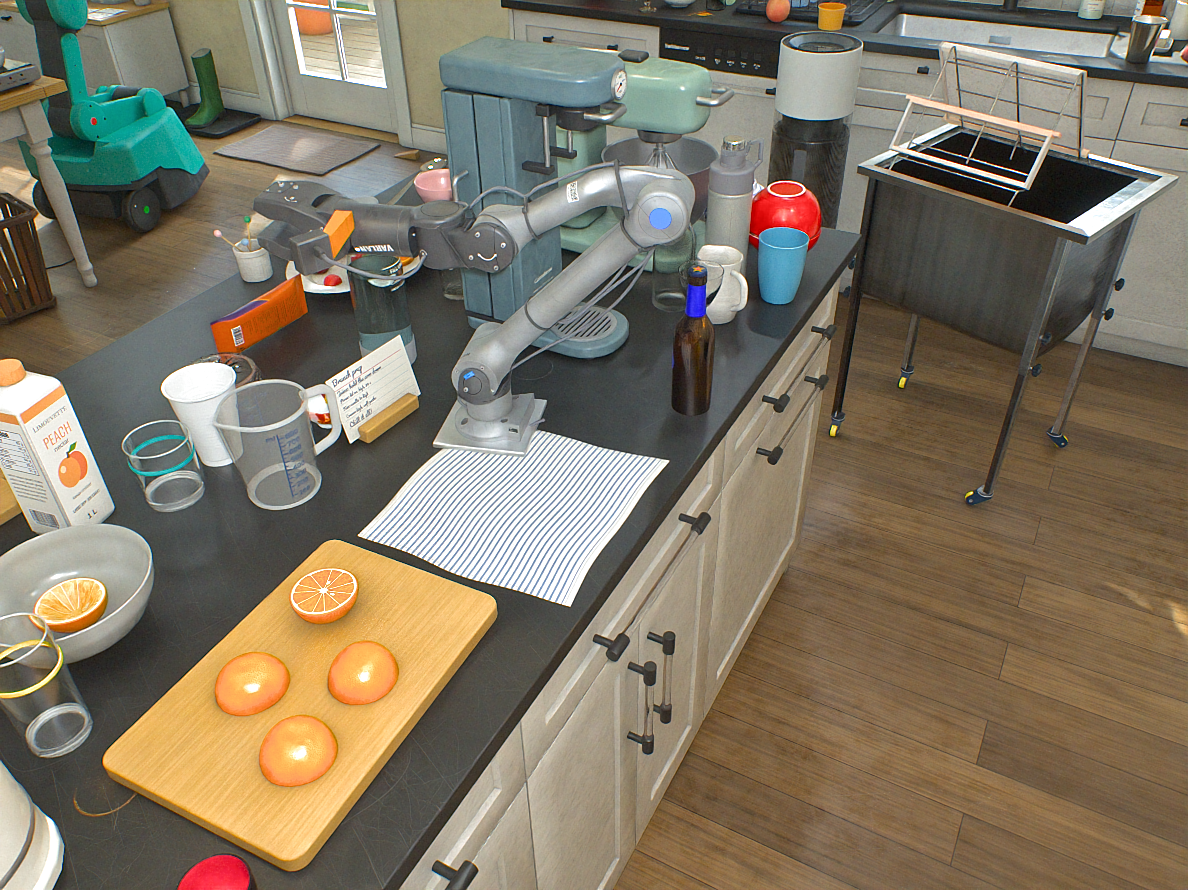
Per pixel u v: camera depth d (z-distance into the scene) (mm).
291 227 1293
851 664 2221
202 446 1326
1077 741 2049
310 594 1074
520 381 1512
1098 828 1891
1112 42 3131
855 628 2307
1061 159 2474
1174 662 2214
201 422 1292
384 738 962
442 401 1471
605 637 1237
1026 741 2051
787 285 1660
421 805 927
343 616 1093
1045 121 2379
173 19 5239
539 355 1573
